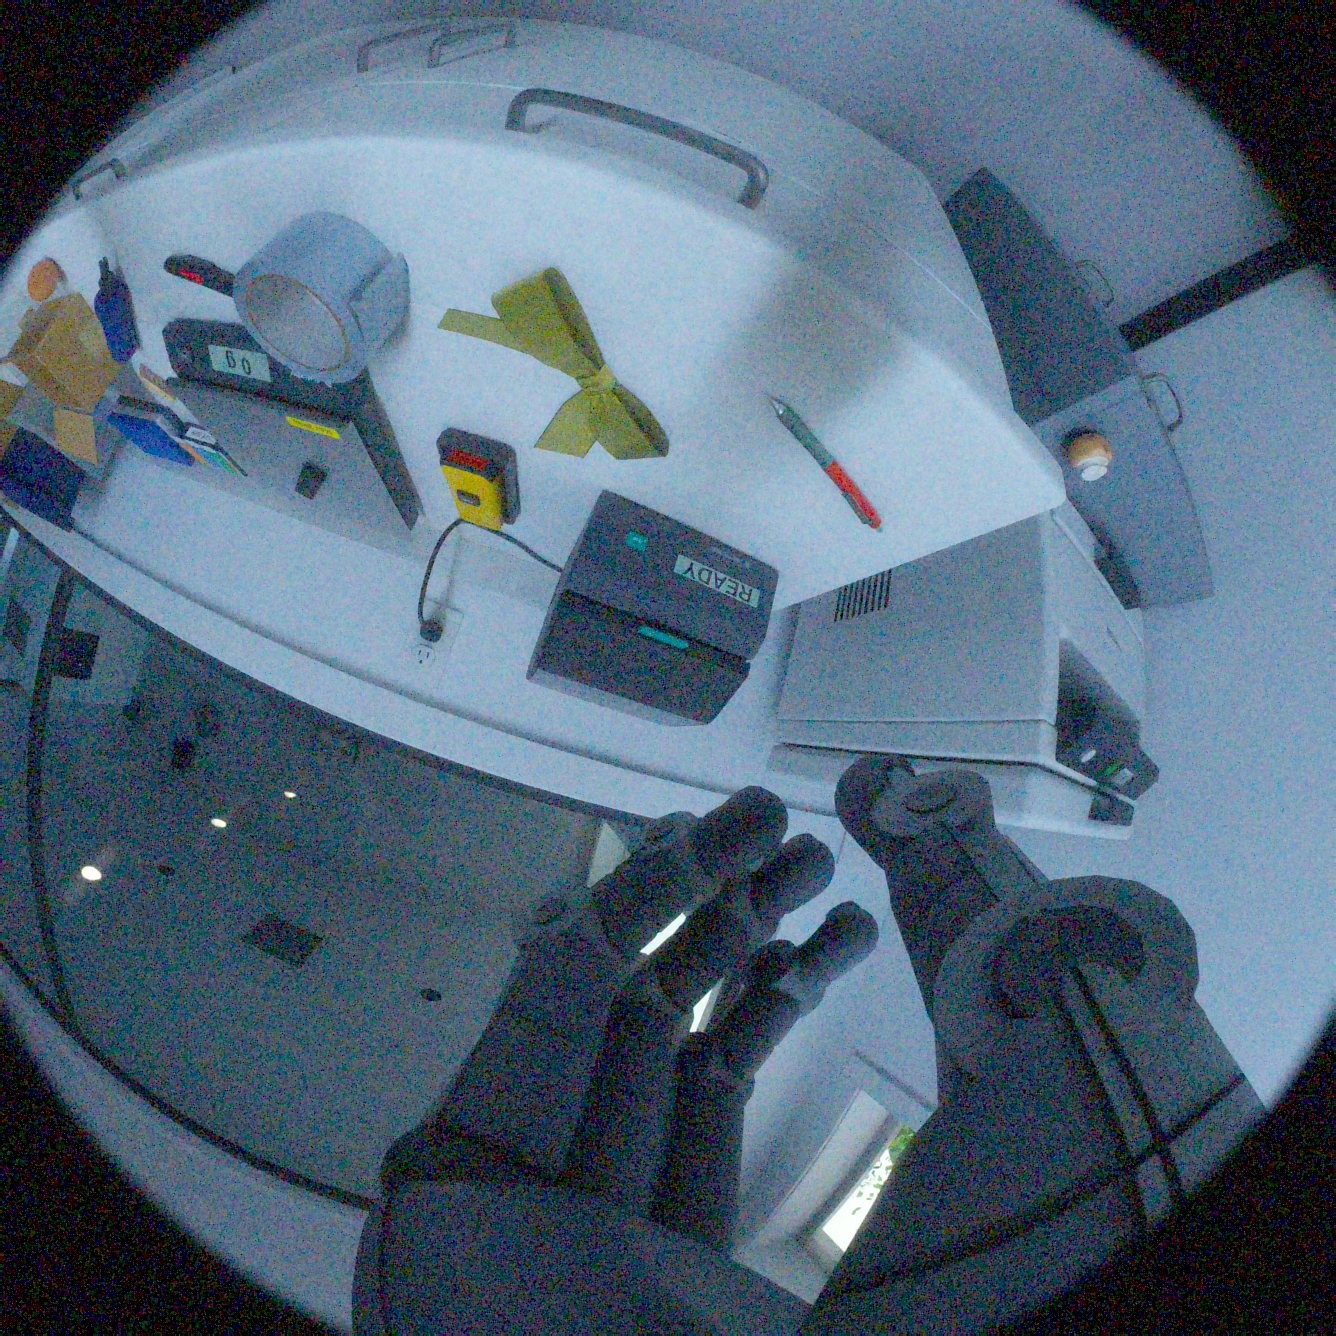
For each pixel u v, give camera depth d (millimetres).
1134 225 246
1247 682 252
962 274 271
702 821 83
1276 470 186
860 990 724
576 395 252
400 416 311
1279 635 202
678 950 77
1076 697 407
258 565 486
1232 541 291
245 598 474
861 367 177
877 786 67
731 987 674
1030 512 216
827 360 181
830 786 478
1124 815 282
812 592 445
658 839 81
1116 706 382
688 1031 68
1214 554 327
